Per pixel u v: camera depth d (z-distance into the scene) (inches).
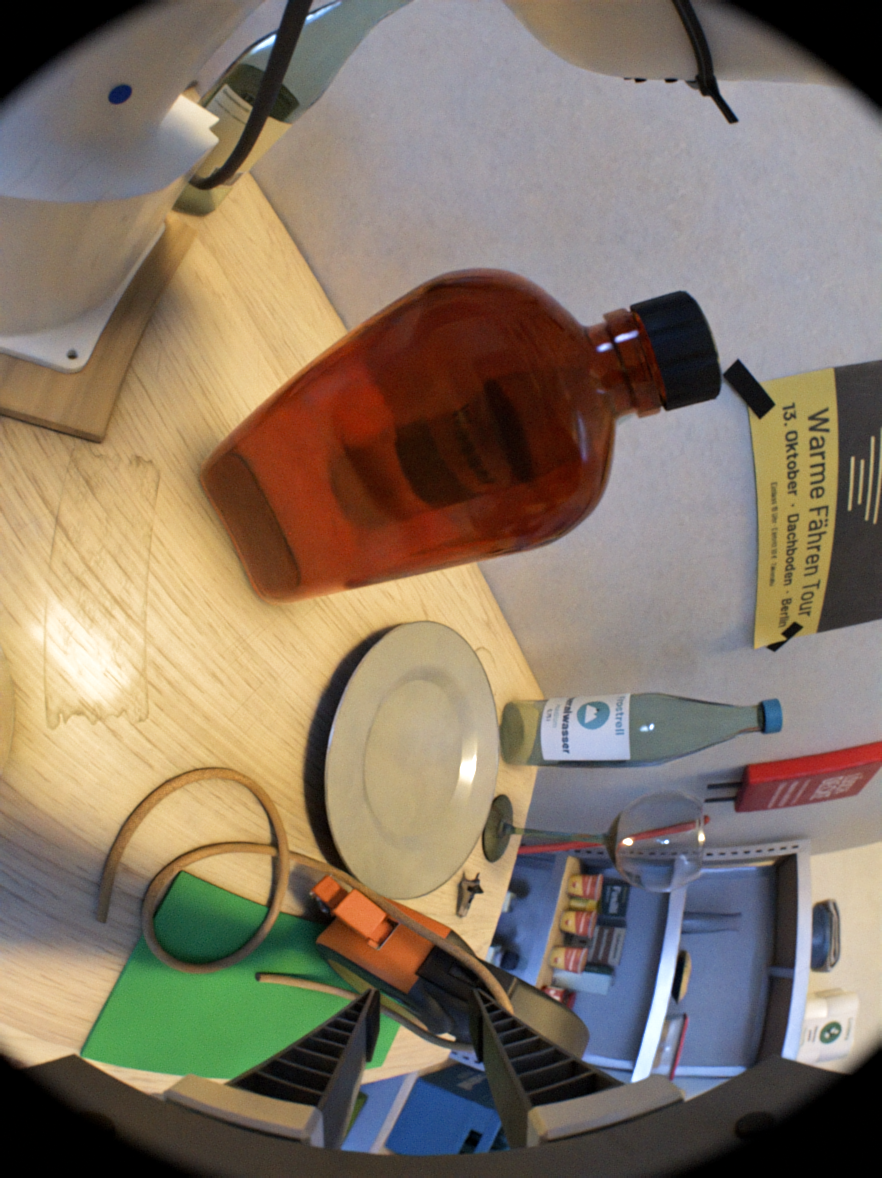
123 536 5.13
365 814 7.77
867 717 12.78
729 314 7.07
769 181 3.99
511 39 3.42
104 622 4.67
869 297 4.40
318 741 7.88
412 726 10.36
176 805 4.93
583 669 18.34
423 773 10.34
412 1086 18.23
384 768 9.09
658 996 19.41
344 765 7.51
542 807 33.86
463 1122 13.12
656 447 10.51
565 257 7.89
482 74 4.51
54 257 2.29
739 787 20.33
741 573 11.85
